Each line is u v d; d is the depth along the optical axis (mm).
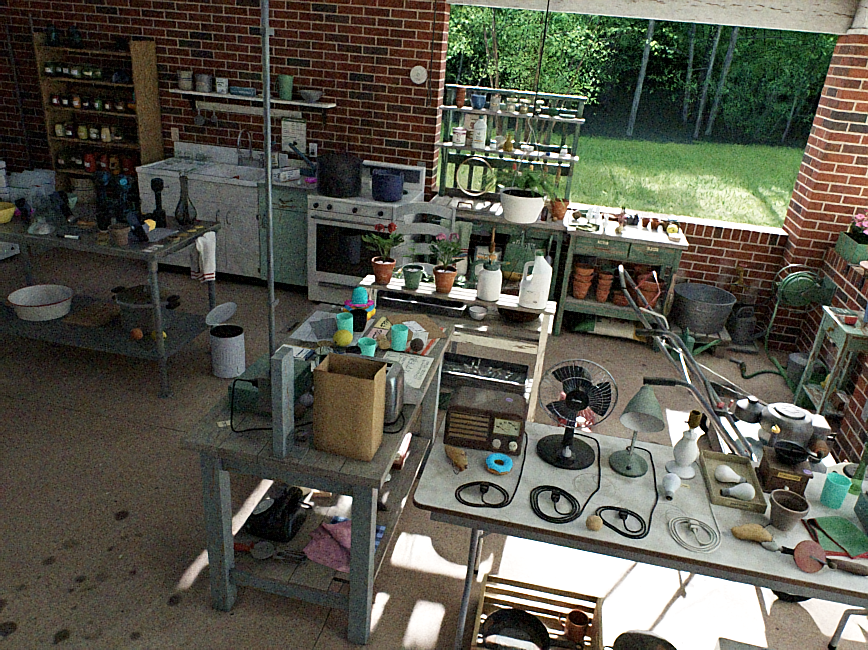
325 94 5472
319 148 5662
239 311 5175
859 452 3514
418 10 5077
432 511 2093
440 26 5084
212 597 2545
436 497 2128
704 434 4019
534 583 2605
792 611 2773
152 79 5648
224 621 2518
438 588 2749
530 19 11103
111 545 2829
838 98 4555
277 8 5291
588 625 2620
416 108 5358
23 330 4043
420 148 5474
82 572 2681
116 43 5688
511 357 4791
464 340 3710
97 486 3169
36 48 5509
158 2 5476
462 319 3831
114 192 6253
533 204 3458
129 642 2401
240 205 5362
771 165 15982
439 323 3250
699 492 2254
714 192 12209
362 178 5494
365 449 2159
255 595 2644
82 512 2999
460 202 5090
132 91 5824
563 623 2621
